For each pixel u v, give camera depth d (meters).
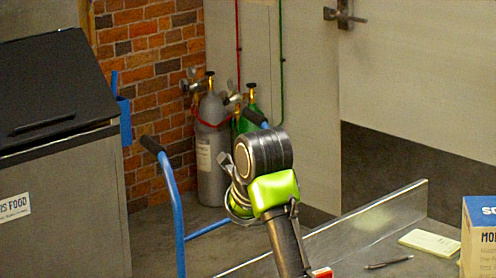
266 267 2.077
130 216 4.992
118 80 4.804
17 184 3.491
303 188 4.723
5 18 3.634
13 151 3.481
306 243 2.156
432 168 3.913
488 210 1.973
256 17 4.742
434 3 3.722
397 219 2.387
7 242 3.504
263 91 4.820
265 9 4.672
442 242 2.300
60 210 3.651
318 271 2.049
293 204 1.318
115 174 3.808
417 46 3.844
